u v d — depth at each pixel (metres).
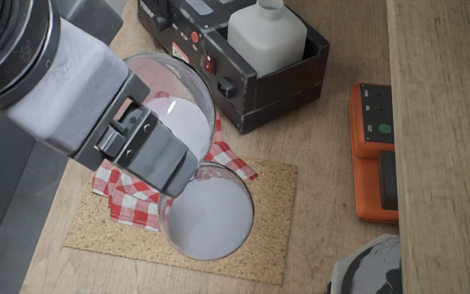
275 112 1.134
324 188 1.070
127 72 0.334
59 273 0.941
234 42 1.090
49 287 0.926
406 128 0.411
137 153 0.364
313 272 0.967
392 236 0.900
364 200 1.020
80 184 1.045
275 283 0.948
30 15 0.293
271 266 0.966
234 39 1.087
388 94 1.129
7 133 2.024
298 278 0.959
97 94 0.323
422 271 0.345
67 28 0.321
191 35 1.137
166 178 0.398
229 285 0.945
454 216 0.369
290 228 1.015
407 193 0.378
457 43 0.468
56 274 0.940
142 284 0.938
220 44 1.083
